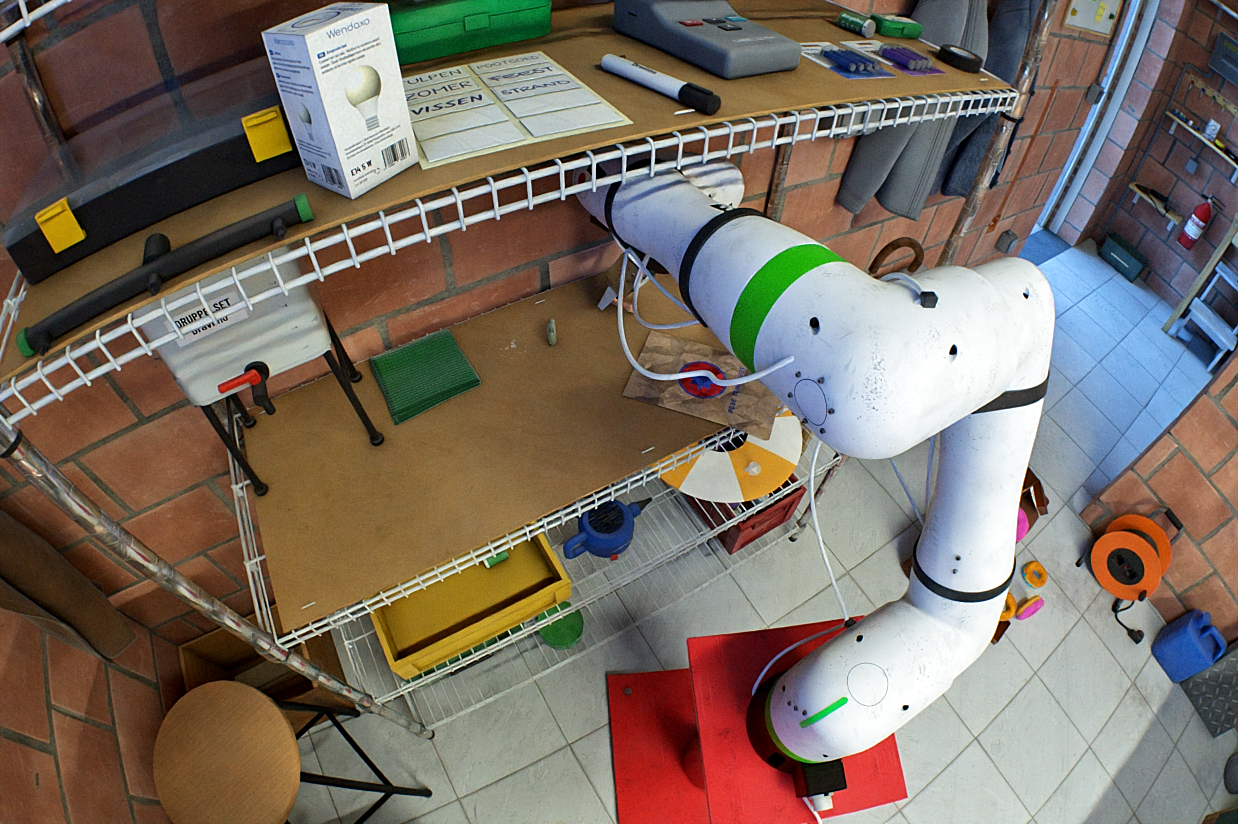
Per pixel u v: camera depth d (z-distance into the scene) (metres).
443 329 0.993
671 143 0.434
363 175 0.355
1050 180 1.975
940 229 1.746
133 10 0.417
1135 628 1.449
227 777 0.722
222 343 0.583
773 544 1.607
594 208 0.666
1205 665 1.169
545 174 0.399
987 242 2.044
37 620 0.651
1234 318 2.183
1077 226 2.756
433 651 0.948
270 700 0.814
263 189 0.378
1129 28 1.861
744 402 0.902
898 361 0.355
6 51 0.337
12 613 0.658
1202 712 1.199
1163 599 1.446
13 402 0.613
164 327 0.525
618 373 0.935
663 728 1.349
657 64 0.526
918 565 0.609
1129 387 2.138
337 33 0.282
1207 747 1.133
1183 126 2.054
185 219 0.358
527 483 0.807
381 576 0.713
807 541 1.694
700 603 1.575
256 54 0.545
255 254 0.329
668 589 1.600
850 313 0.378
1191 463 1.265
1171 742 1.182
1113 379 2.164
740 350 0.465
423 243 0.877
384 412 0.878
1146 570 1.356
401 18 0.493
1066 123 1.698
